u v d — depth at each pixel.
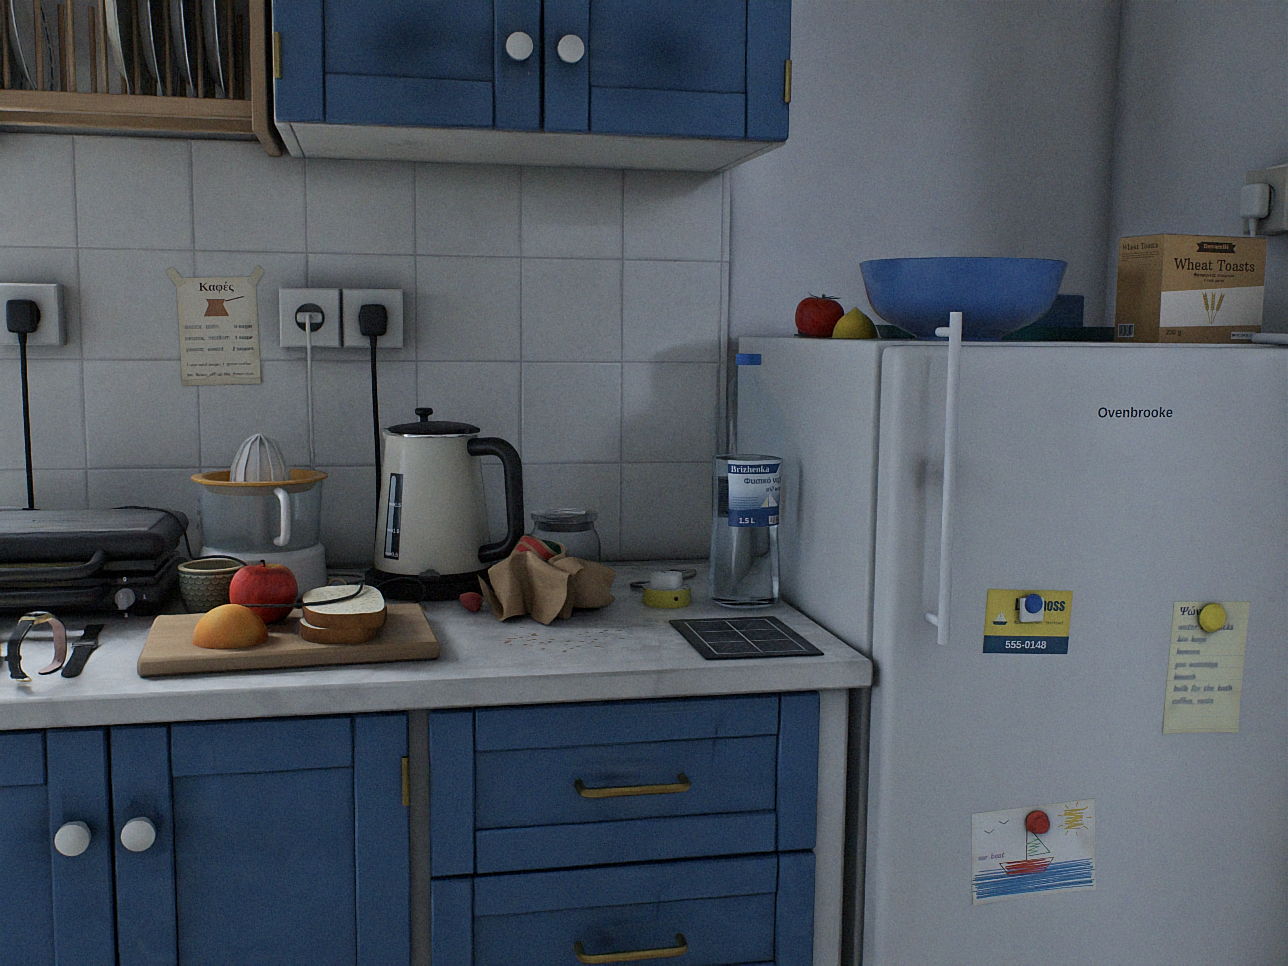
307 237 1.782
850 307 1.962
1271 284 1.666
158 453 1.776
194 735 1.245
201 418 1.782
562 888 1.338
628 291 1.881
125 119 1.638
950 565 1.305
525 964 1.347
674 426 1.919
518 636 1.455
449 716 1.293
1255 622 1.435
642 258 1.880
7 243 1.707
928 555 1.346
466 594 1.569
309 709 1.250
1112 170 2.022
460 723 1.296
